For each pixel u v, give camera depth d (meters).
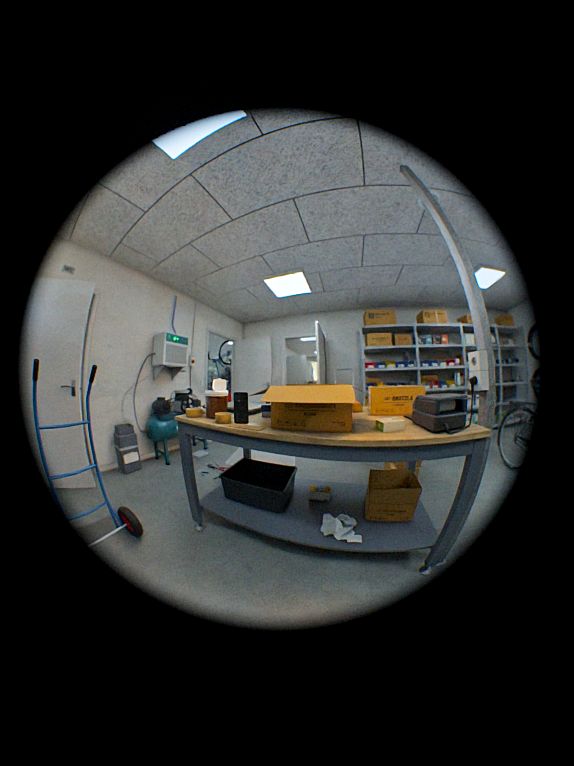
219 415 0.817
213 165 0.654
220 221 1.231
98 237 0.902
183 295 2.494
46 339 0.667
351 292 2.646
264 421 0.898
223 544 0.752
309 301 3.091
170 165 0.550
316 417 0.701
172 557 0.546
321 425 0.692
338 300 2.989
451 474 1.122
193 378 2.740
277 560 0.654
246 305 3.257
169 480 1.412
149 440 1.863
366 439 0.551
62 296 0.752
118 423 1.491
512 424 1.445
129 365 1.693
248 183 0.861
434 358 2.469
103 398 1.350
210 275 2.135
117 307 1.493
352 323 3.300
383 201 0.903
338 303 3.119
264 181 0.852
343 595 0.364
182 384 2.512
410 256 1.514
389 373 2.979
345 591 0.386
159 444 2.001
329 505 0.941
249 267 2.033
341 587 0.418
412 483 0.781
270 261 1.924
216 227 1.300
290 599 0.380
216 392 0.935
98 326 1.290
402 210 0.931
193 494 0.869
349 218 1.180
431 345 2.277
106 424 1.344
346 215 1.151
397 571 0.412
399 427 0.592
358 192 0.879
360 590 0.369
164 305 2.166
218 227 1.307
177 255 1.605
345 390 0.634
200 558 0.600
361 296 2.753
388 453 0.520
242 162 0.668
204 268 1.954
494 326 1.700
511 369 1.749
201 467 1.814
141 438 1.756
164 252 1.500
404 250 1.444
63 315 0.790
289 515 0.870
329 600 0.349
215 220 1.209
